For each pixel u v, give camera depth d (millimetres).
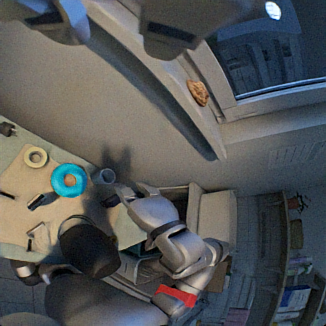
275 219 842
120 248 350
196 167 665
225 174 705
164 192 1148
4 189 161
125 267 792
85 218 301
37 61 184
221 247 215
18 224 163
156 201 239
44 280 181
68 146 612
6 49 109
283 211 744
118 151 604
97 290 167
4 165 170
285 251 543
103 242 215
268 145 420
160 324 90
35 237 181
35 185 223
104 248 201
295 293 259
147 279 781
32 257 152
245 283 626
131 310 116
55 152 280
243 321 242
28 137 225
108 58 213
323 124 249
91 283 192
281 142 388
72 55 193
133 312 111
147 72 248
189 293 165
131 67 237
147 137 483
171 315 116
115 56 209
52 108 360
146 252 935
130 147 561
